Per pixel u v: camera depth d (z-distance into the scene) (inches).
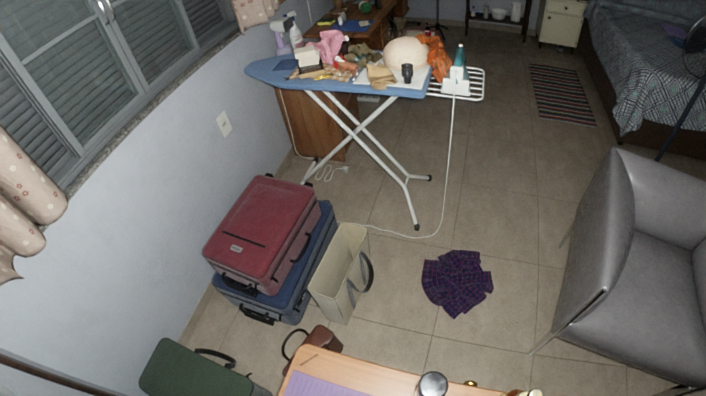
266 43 71.22
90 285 39.19
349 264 67.47
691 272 38.00
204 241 63.77
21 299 29.21
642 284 37.77
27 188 26.22
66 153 36.95
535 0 121.68
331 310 55.92
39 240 27.02
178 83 49.05
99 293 40.76
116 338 43.94
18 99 29.31
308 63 56.06
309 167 90.18
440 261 65.82
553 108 96.04
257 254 51.80
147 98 45.53
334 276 60.68
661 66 64.82
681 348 31.89
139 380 45.56
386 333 58.88
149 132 46.56
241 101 67.60
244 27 58.25
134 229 46.51
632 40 75.05
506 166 82.24
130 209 45.31
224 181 67.25
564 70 110.96
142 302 49.21
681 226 38.47
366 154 90.88
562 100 98.55
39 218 28.84
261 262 50.72
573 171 78.36
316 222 63.54
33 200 27.23
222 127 62.98
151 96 46.19
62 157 36.45
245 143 71.95
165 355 48.11
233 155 68.65
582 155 81.69
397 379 27.10
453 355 54.43
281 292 56.04
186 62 51.76
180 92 51.03
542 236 67.51
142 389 44.51
